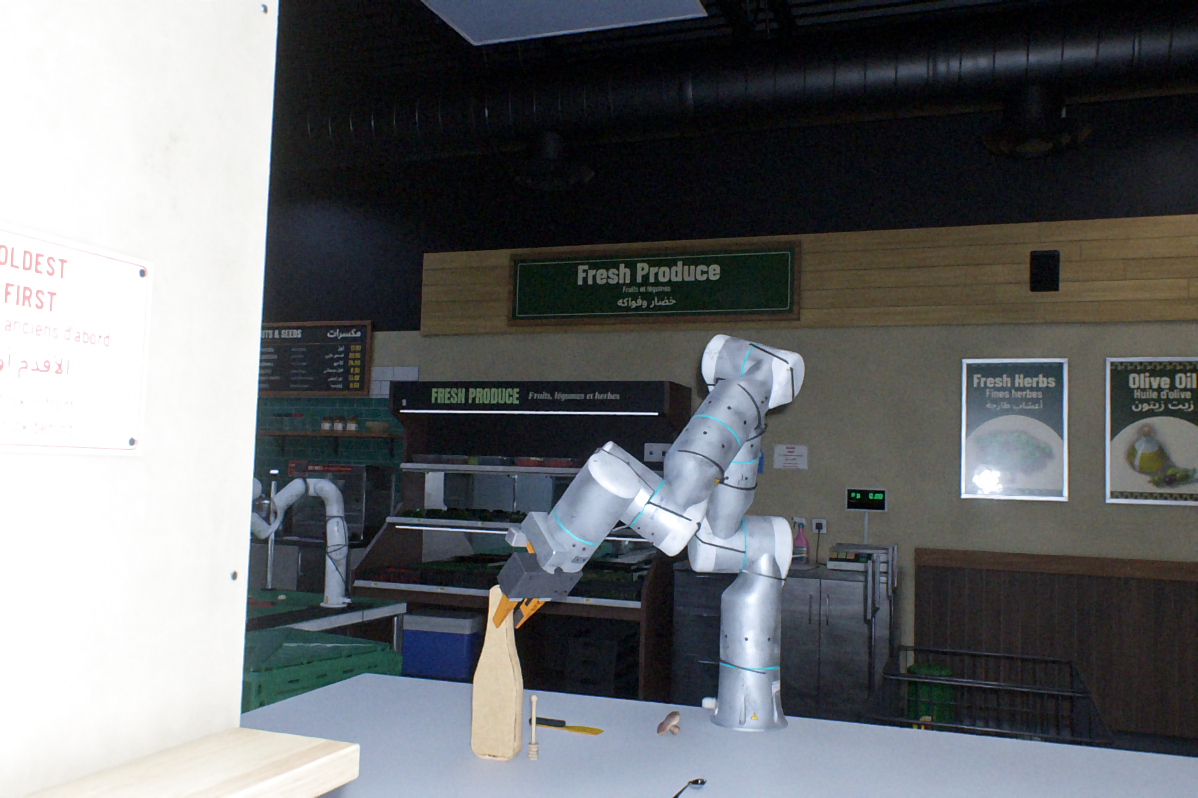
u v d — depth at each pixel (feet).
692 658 19.065
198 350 2.787
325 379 24.638
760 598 6.902
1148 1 14.615
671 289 21.731
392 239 24.331
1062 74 14.994
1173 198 18.681
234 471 2.923
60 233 2.370
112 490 2.515
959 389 19.712
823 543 20.383
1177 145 18.721
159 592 2.661
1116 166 19.046
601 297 22.266
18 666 2.274
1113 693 18.439
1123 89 14.984
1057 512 18.968
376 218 24.527
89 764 2.456
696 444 5.923
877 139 20.590
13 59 2.253
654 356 21.877
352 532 22.345
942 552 19.550
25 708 2.291
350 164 19.825
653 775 5.727
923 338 20.009
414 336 23.934
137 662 2.593
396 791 5.304
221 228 2.868
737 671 6.896
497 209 23.426
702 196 21.766
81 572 2.431
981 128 19.919
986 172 19.829
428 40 22.424
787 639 18.493
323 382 24.652
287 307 25.227
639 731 6.696
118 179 2.527
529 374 22.852
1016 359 19.364
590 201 22.646
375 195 24.583
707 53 16.809
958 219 19.944
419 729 6.571
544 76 17.750
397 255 24.251
